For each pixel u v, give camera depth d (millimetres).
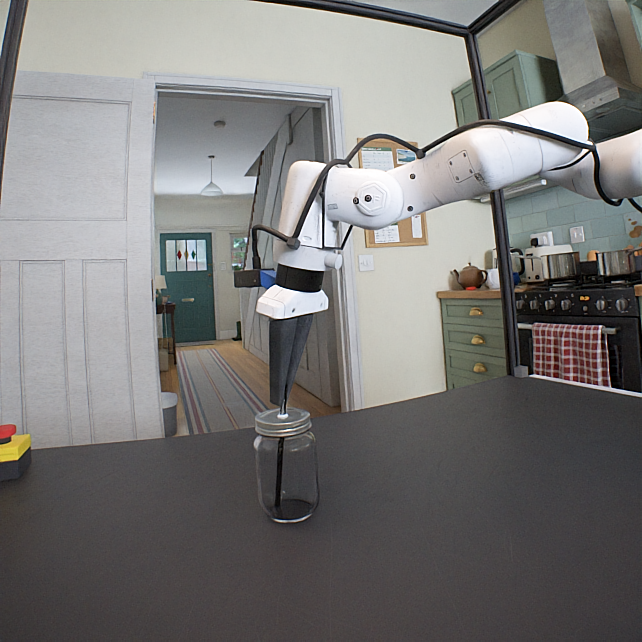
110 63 1963
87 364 1627
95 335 1672
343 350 2206
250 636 309
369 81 2521
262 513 516
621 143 490
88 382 1614
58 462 662
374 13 1173
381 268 2326
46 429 1504
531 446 652
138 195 1853
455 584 354
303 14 2436
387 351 2251
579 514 438
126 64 1994
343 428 851
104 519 489
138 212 1840
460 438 734
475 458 640
